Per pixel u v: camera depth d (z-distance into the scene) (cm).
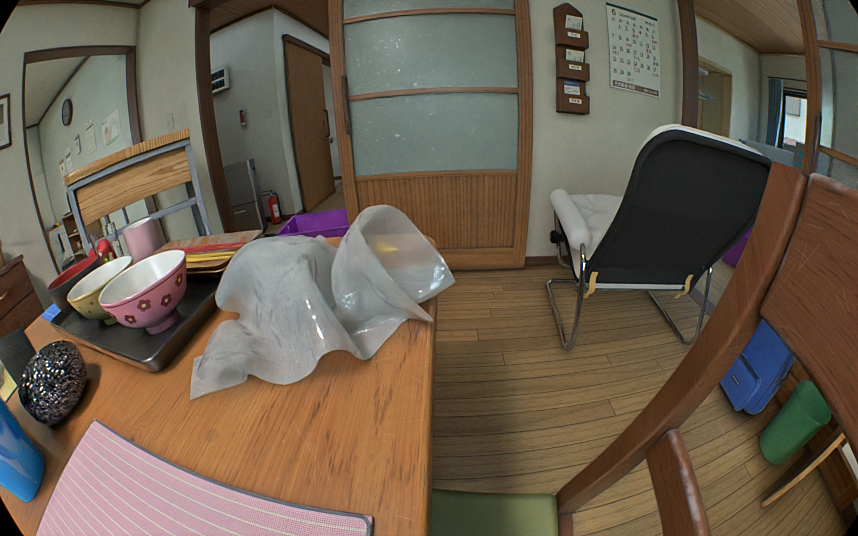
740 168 49.5
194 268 28.3
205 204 160.0
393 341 22.0
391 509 10.7
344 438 14.4
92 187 47.5
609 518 48.9
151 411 13.5
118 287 19.6
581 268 95.9
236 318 24.6
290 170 272.7
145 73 109.3
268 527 8.8
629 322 120.4
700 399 15.0
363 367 19.6
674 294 135.5
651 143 53.0
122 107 117.7
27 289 36.8
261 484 11.1
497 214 158.5
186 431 12.9
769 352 53.3
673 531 10.5
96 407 11.6
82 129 116.6
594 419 79.5
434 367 20.9
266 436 13.9
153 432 12.0
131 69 101.9
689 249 80.0
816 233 6.1
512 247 166.6
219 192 159.5
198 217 113.5
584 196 137.0
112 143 129.9
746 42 128.6
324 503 10.7
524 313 134.8
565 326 123.7
